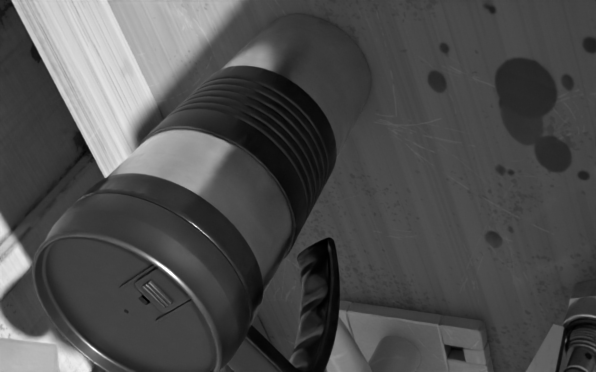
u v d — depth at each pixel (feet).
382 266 2.189
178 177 1.531
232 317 1.491
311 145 1.700
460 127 1.896
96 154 2.084
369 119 1.971
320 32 1.846
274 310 2.418
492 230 2.009
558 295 2.038
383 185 2.055
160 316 1.526
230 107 1.657
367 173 2.053
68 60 1.971
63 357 5.790
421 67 1.854
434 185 2.002
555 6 1.679
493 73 1.801
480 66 1.803
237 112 1.649
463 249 2.068
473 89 1.837
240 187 1.562
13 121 5.525
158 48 2.083
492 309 2.133
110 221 1.458
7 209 5.485
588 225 1.909
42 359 0.373
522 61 1.761
